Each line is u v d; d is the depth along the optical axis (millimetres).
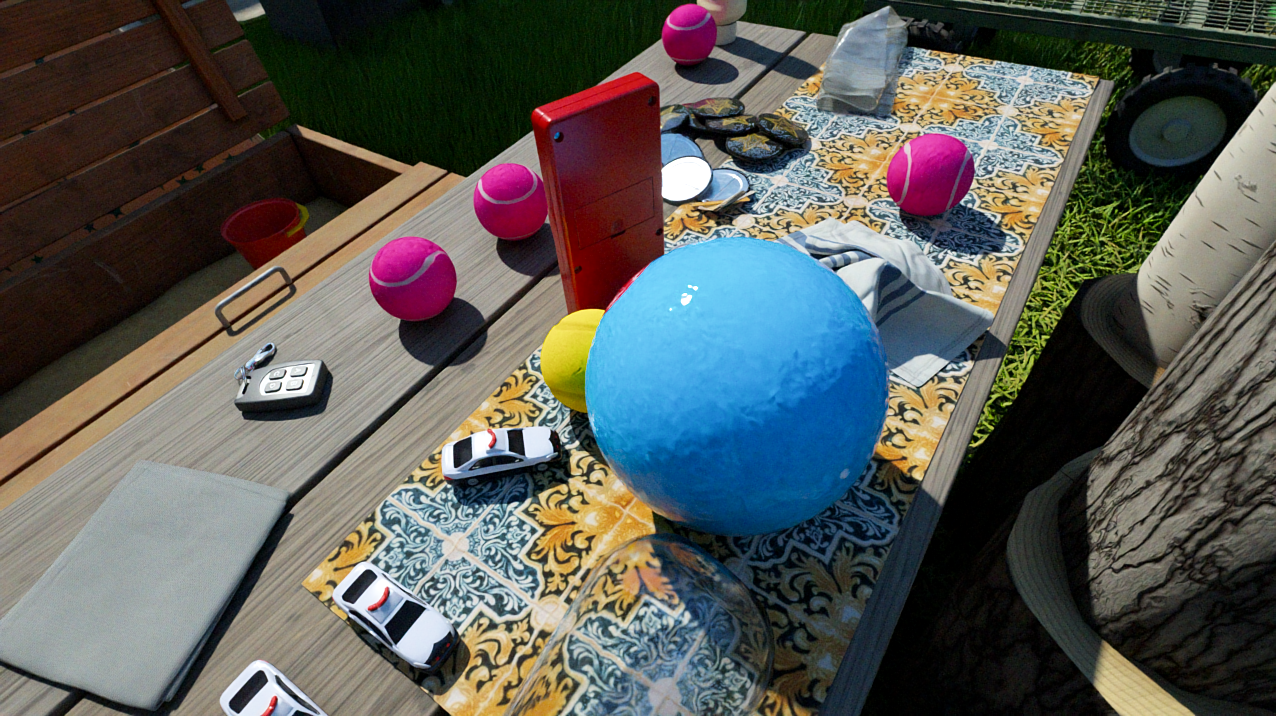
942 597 877
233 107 1389
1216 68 1287
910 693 726
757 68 779
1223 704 434
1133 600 428
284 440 452
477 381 474
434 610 342
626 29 2032
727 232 566
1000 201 562
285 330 531
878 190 589
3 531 421
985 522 883
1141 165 1441
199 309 1054
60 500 434
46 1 1139
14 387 1243
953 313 444
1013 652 520
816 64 773
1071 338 684
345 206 1586
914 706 722
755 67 782
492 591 363
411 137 1765
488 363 486
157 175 1337
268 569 386
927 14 1495
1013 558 511
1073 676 464
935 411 420
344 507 411
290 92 1988
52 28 1154
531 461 402
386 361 496
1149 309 615
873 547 362
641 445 294
